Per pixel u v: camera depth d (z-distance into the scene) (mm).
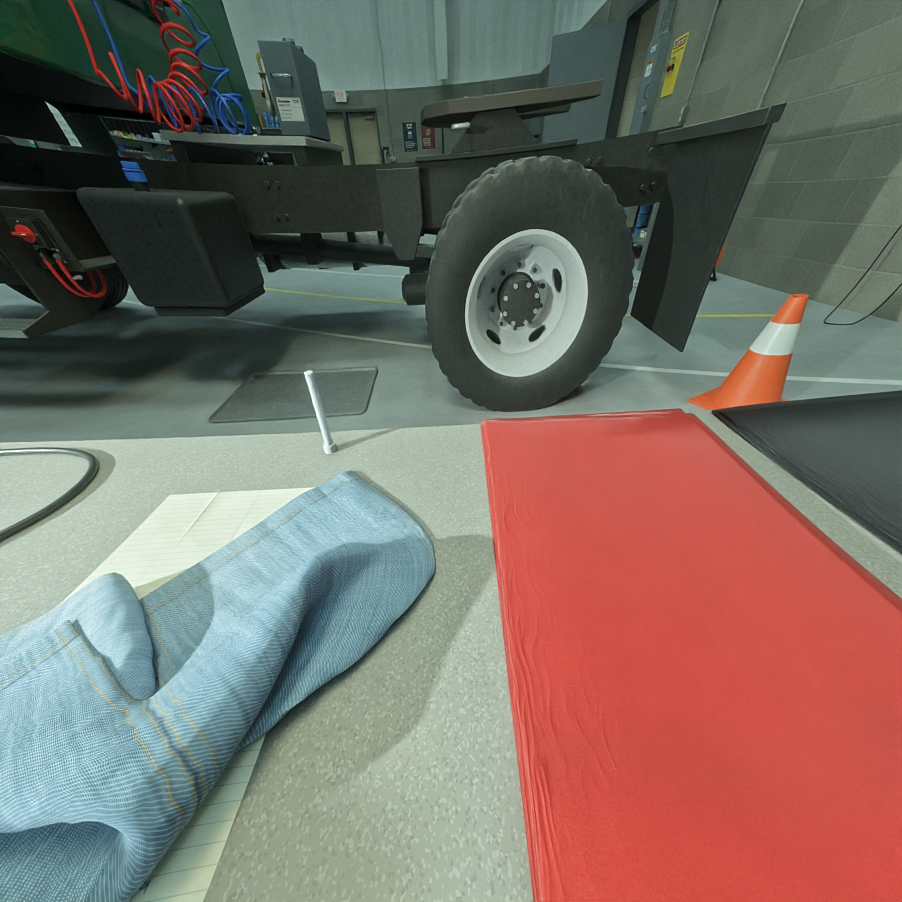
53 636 288
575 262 1673
